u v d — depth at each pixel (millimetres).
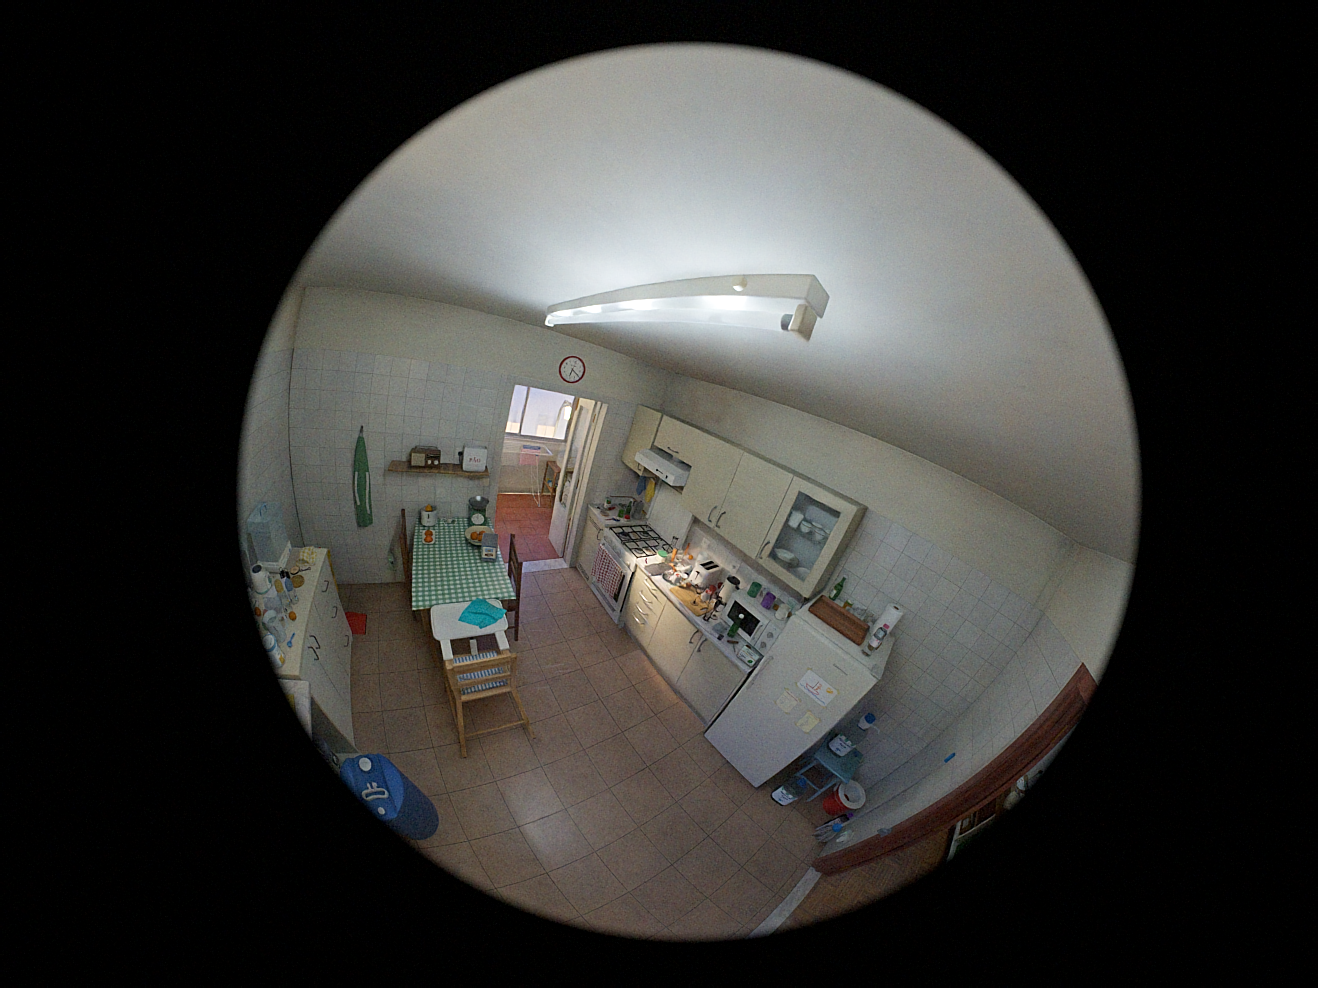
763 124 112
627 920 519
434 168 156
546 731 1602
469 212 297
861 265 251
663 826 1206
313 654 656
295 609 655
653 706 2129
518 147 155
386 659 1401
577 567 3459
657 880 830
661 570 2510
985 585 1244
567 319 940
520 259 539
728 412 2666
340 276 623
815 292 331
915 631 1522
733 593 2098
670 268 455
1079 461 282
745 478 2133
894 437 1361
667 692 2308
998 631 1138
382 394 1504
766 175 171
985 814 797
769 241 281
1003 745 603
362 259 461
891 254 207
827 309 403
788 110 92
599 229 353
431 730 1180
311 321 843
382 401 1523
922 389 530
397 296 1272
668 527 3098
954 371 367
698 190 220
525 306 1221
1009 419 381
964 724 1061
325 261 377
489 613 1589
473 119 94
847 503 1620
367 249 387
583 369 2531
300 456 1120
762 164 158
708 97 95
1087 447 228
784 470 1939
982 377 324
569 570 3414
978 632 1231
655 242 367
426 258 536
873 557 1773
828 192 165
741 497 2153
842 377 764
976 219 102
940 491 1485
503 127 119
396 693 1240
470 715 1438
